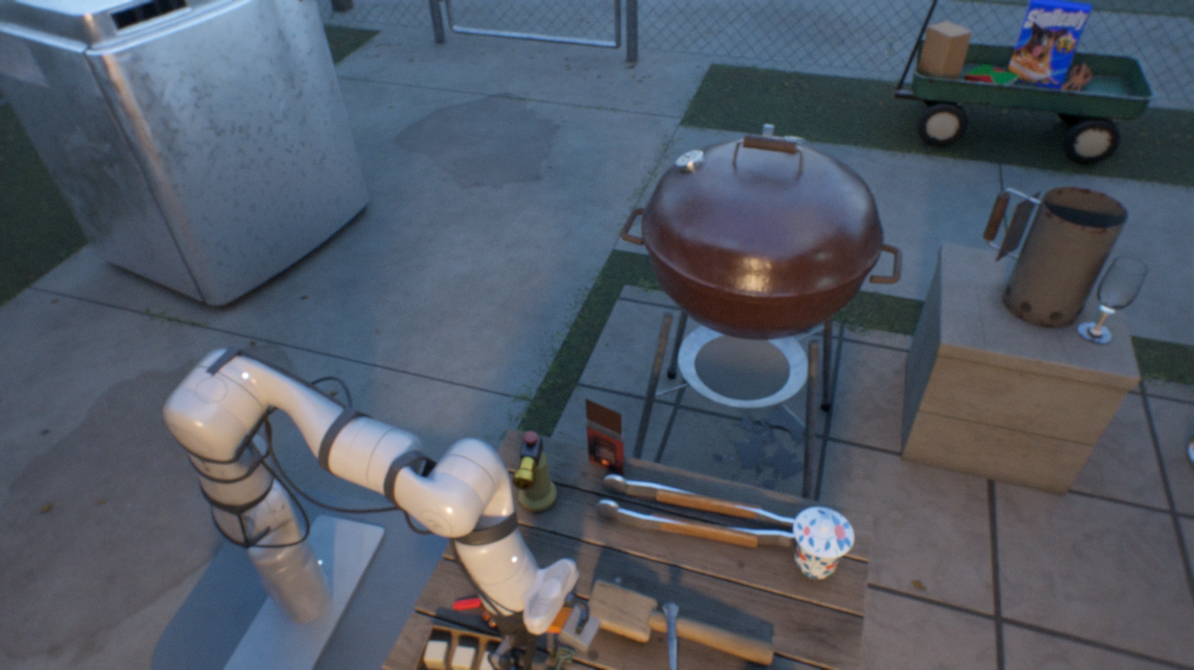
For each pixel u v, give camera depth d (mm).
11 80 2274
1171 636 1647
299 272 2717
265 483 1066
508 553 845
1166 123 3302
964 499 1921
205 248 2398
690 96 3647
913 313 2446
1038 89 2935
